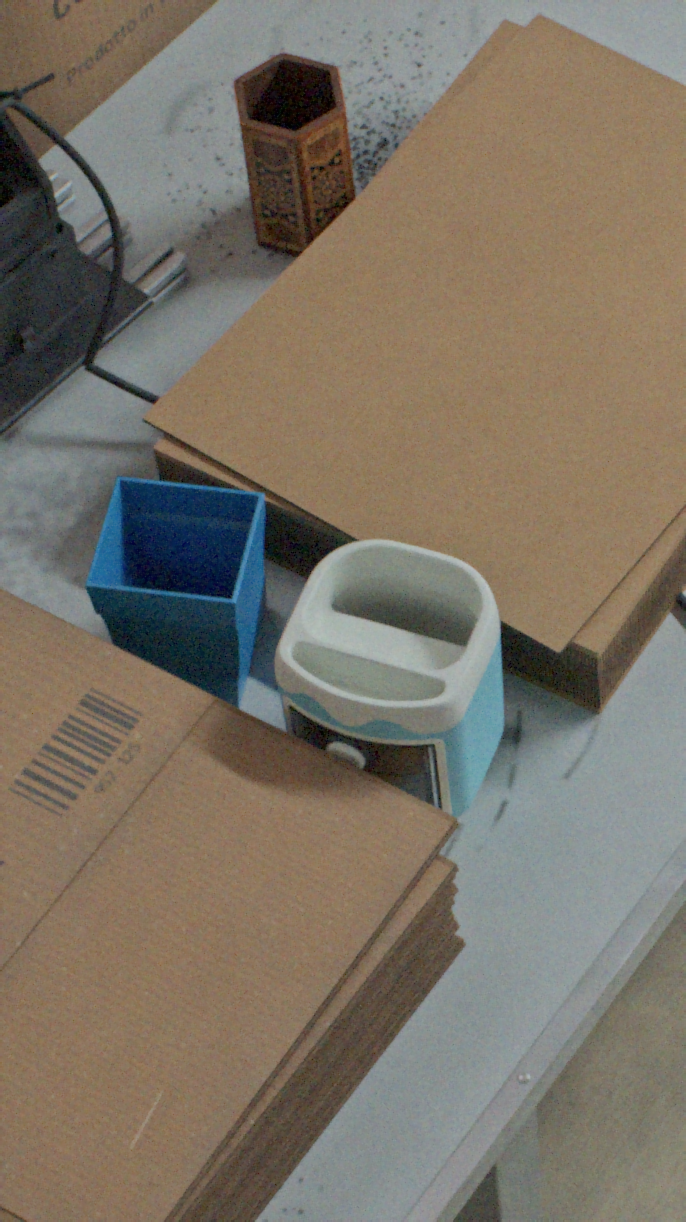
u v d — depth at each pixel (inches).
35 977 63.69
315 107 77.28
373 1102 66.18
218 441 72.26
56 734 66.76
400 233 75.54
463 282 74.72
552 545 70.65
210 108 81.13
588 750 70.75
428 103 81.17
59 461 75.15
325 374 73.28
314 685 65.62
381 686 66.56
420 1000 67.30
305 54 82.12
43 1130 61.89
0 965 63.84
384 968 64.64
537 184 76.33
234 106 81.17
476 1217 71.69
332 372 73.31
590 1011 67.38
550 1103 94.38
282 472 71.78
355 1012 64.49
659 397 72.85
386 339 73.82
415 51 82.15
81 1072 62.55
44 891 64.74
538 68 78.36
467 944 68.16
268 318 74.18
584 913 68.54
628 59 78.50
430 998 67.47
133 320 76.26
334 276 74.85
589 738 70.92
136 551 71.03
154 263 77.35
